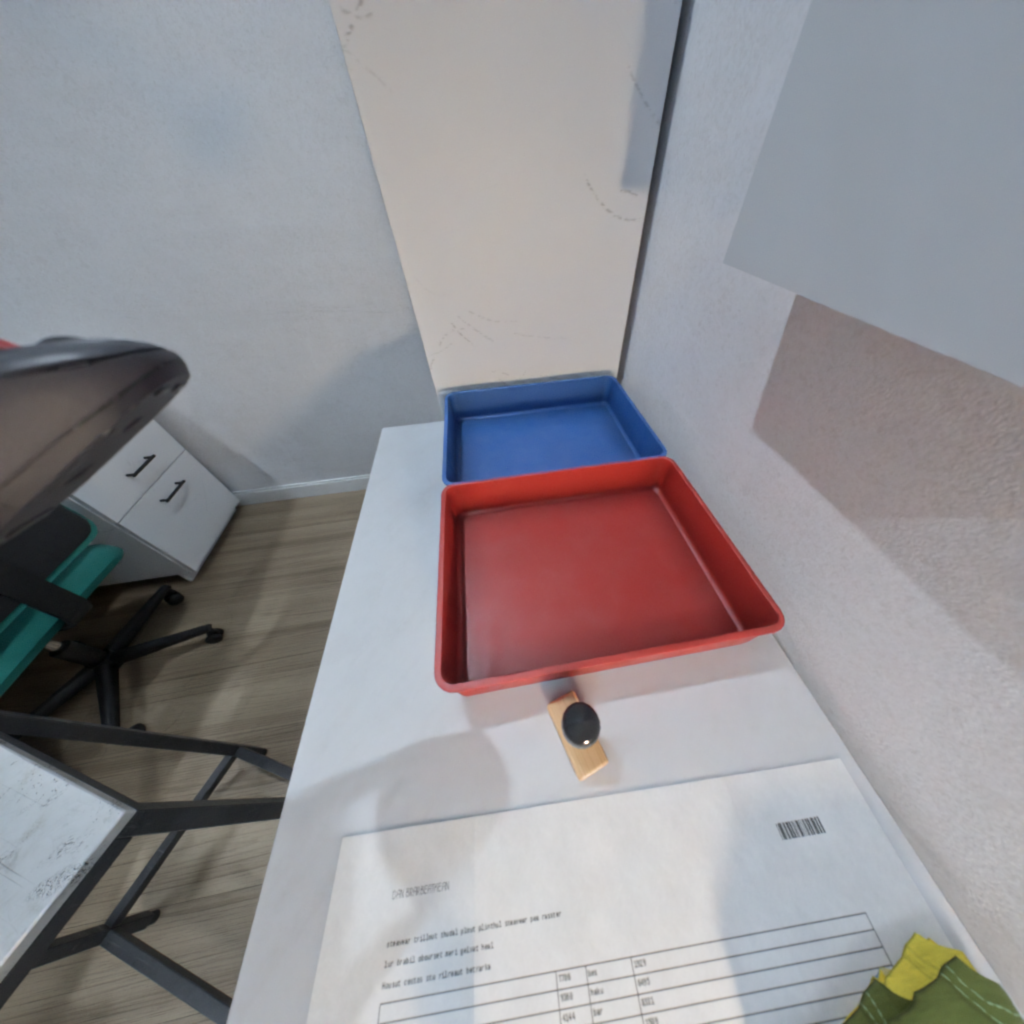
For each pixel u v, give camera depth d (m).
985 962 0.211
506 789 0.276
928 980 0.201
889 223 0.159
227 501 1.623
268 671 1.185
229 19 0.740
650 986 0.209
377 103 0.374
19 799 0.381
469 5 0.337
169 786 0.974
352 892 0.239
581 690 0.324
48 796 0.382
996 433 0.186
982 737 0.210
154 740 0.728
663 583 0.398
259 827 0.908
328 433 1.544
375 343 1.288
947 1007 0.184
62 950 0.644
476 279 0.515
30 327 1.082
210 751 0.852
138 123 0.823
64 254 0.971
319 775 0.286
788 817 0.259
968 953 0.214
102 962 0.762
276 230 1.007
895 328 0.163
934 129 0.140
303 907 0.236
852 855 0.244
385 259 1.101
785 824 0.256
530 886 0.239
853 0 0.161
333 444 1.592
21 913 0.322
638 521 0.464
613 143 0.428
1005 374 0.130
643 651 0.291
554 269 0.522
